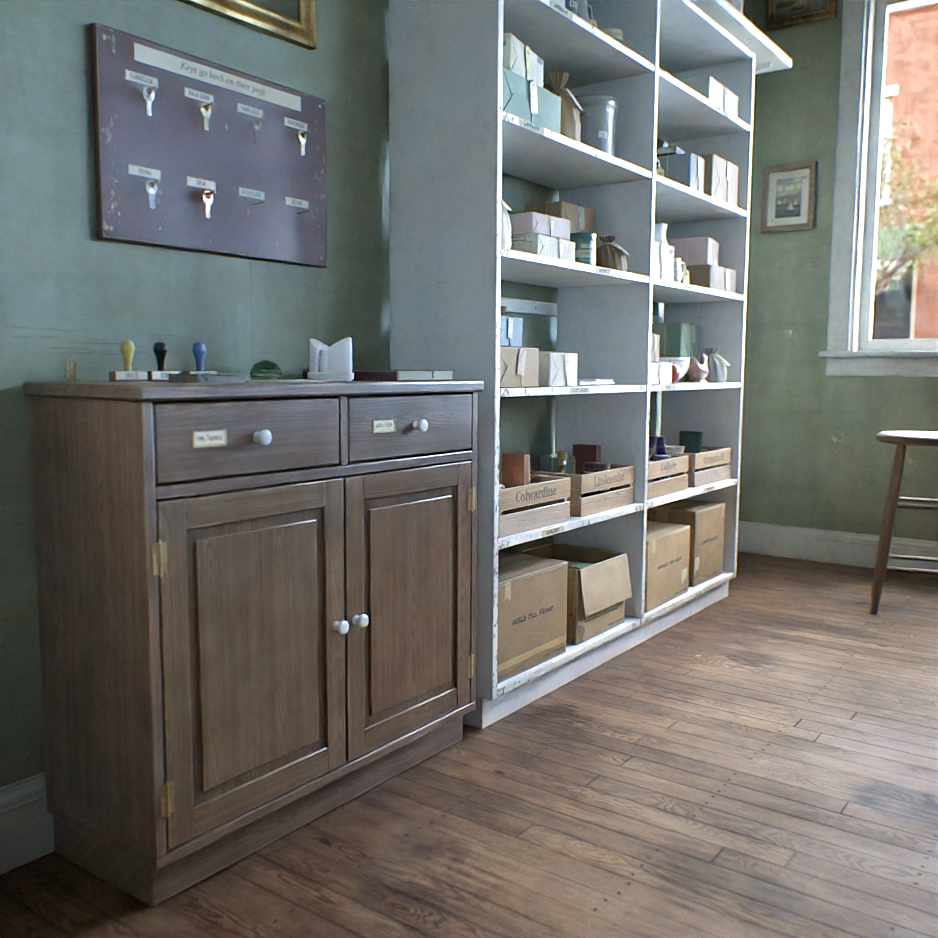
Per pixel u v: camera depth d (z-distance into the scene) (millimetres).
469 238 2165
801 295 4238
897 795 1924
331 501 1738
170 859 1492
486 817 1819
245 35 1927
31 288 1593
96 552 1499
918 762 2086
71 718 1587
